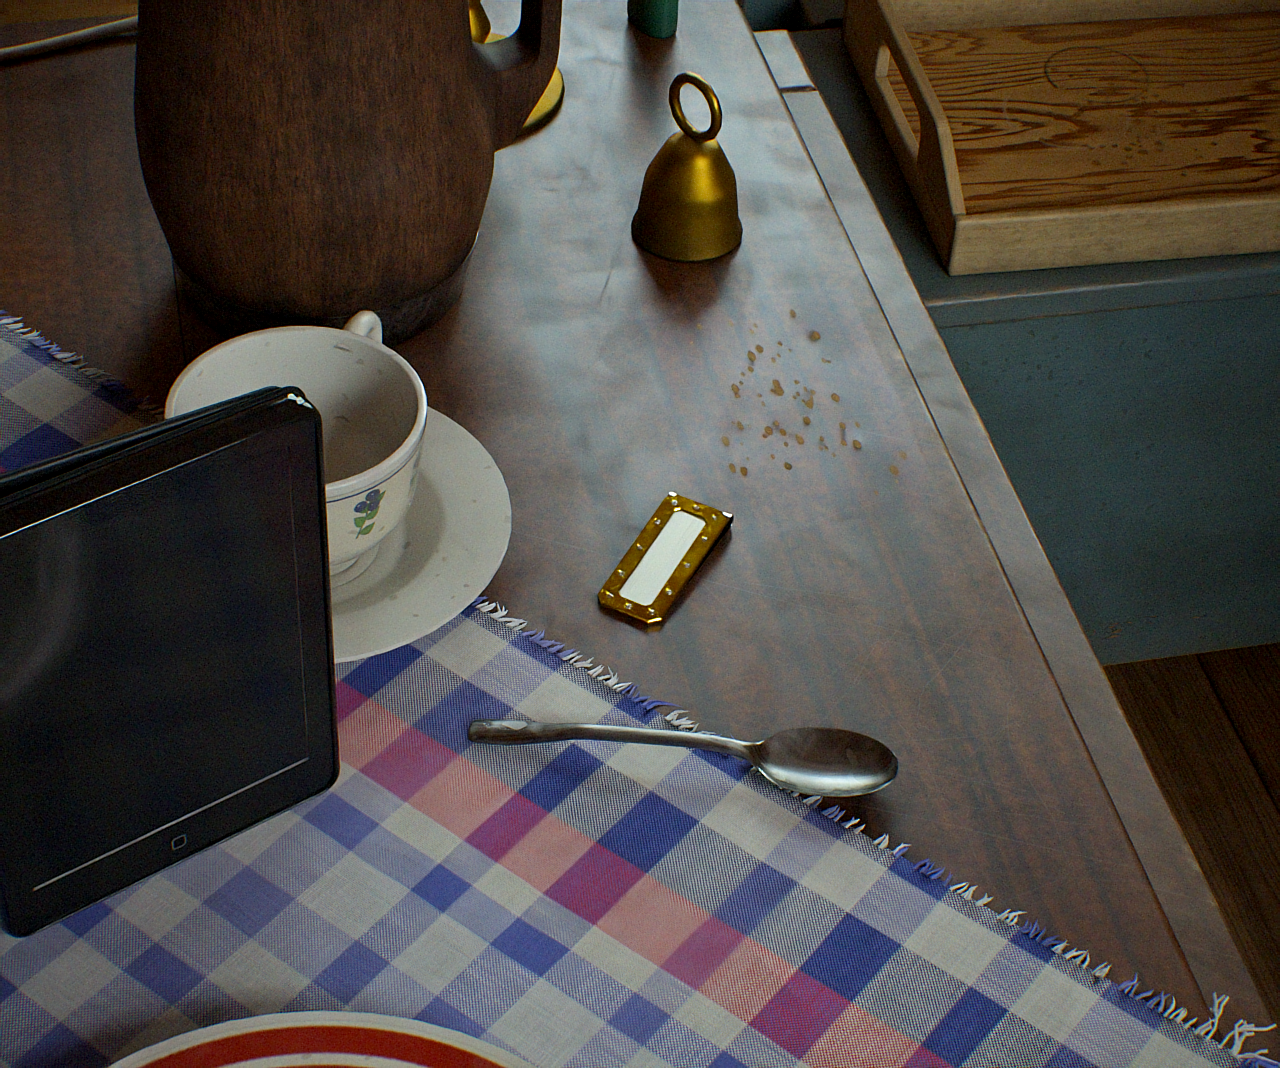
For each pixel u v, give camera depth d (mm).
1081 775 767
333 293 871
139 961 697
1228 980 753
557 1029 687
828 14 1657
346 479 757
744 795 754
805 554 836
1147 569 1659
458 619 805
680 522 836
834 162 1072
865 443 881
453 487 831
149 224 959
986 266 1442
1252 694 1832
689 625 809
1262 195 1451
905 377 910
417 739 765
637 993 697
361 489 761
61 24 1064
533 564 827
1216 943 764
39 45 1041
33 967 694
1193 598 1690
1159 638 1711
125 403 877
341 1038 661
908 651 804
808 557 835
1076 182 1510
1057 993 704
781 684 791
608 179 995
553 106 1026
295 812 741
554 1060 679
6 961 695
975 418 947
